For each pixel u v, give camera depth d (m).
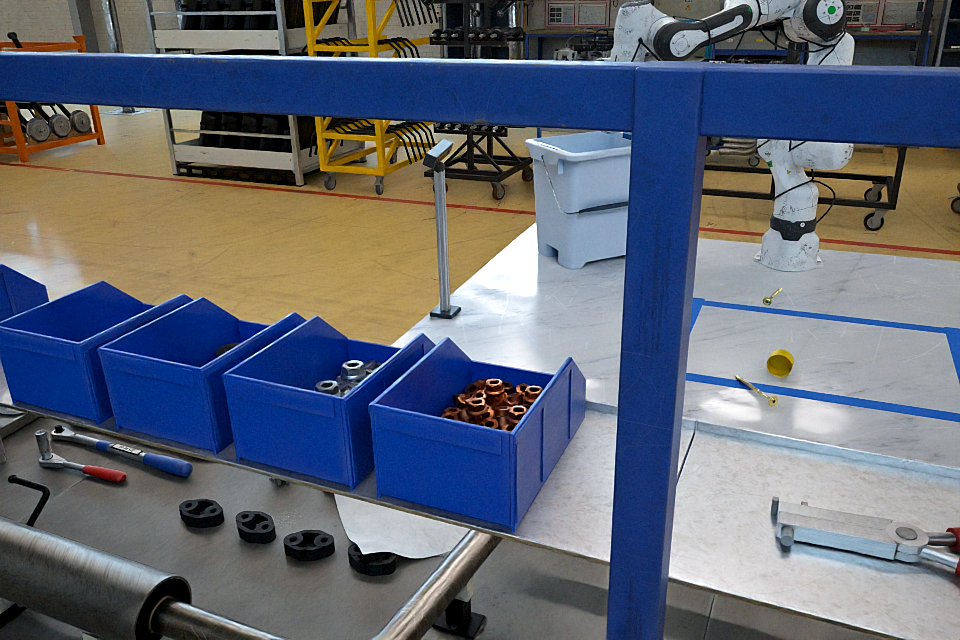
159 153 8.504
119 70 0.479
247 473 1.483
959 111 0.313
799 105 0.336
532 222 5.781
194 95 0.463
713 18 1.971
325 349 0.701
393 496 0.564
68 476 1.488
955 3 10.732
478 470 0.520
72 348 0.644
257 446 0.598
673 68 0.347
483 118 0.396
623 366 0.409
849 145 2.040
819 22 1.988
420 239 5.466
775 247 2.222
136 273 4.955
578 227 2.209
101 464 1.522
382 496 0.567
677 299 0.384
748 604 1.146
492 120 0.394
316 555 1.252
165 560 1.263
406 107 0.411
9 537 1.100
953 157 7.425
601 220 2.233
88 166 7.969
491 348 1.797
